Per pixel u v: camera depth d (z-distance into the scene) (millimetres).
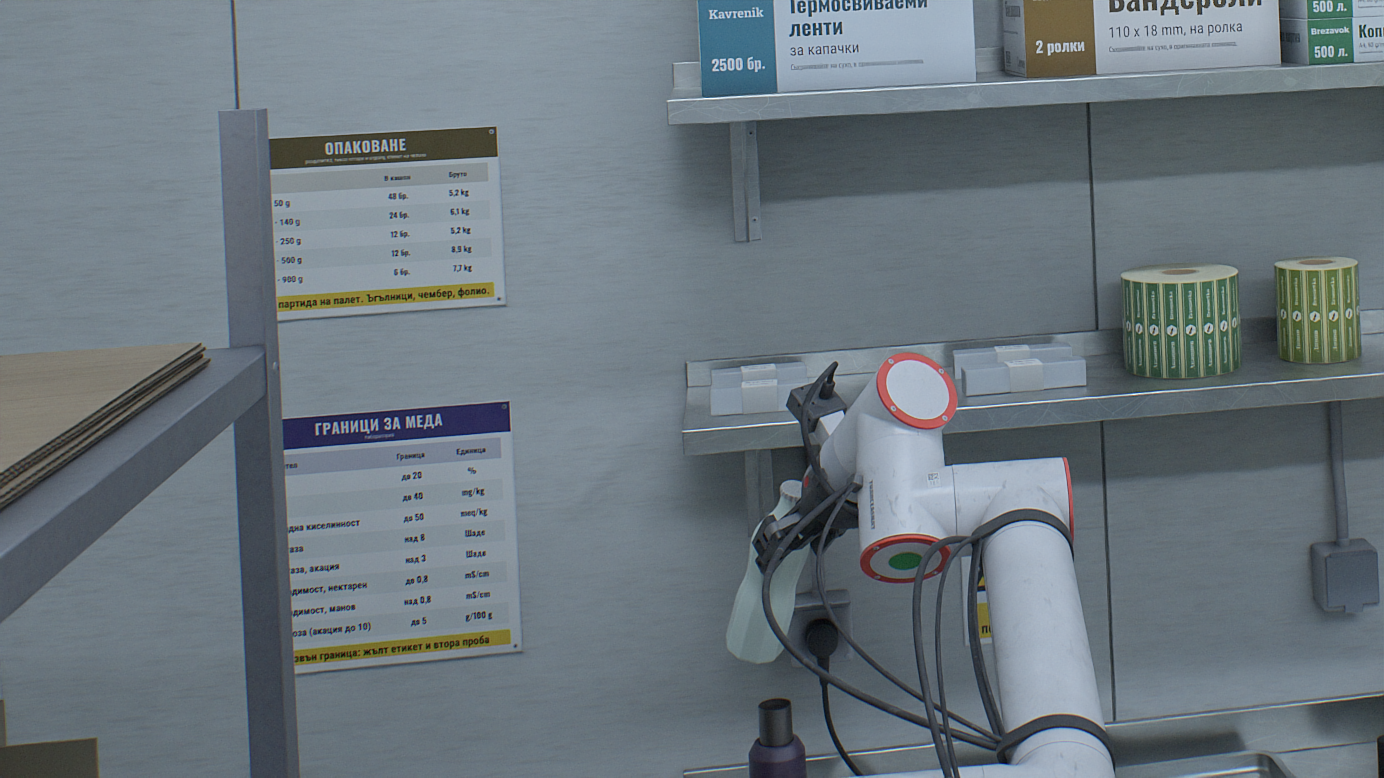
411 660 2234
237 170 1440
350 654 2222
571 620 2269
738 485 2303
